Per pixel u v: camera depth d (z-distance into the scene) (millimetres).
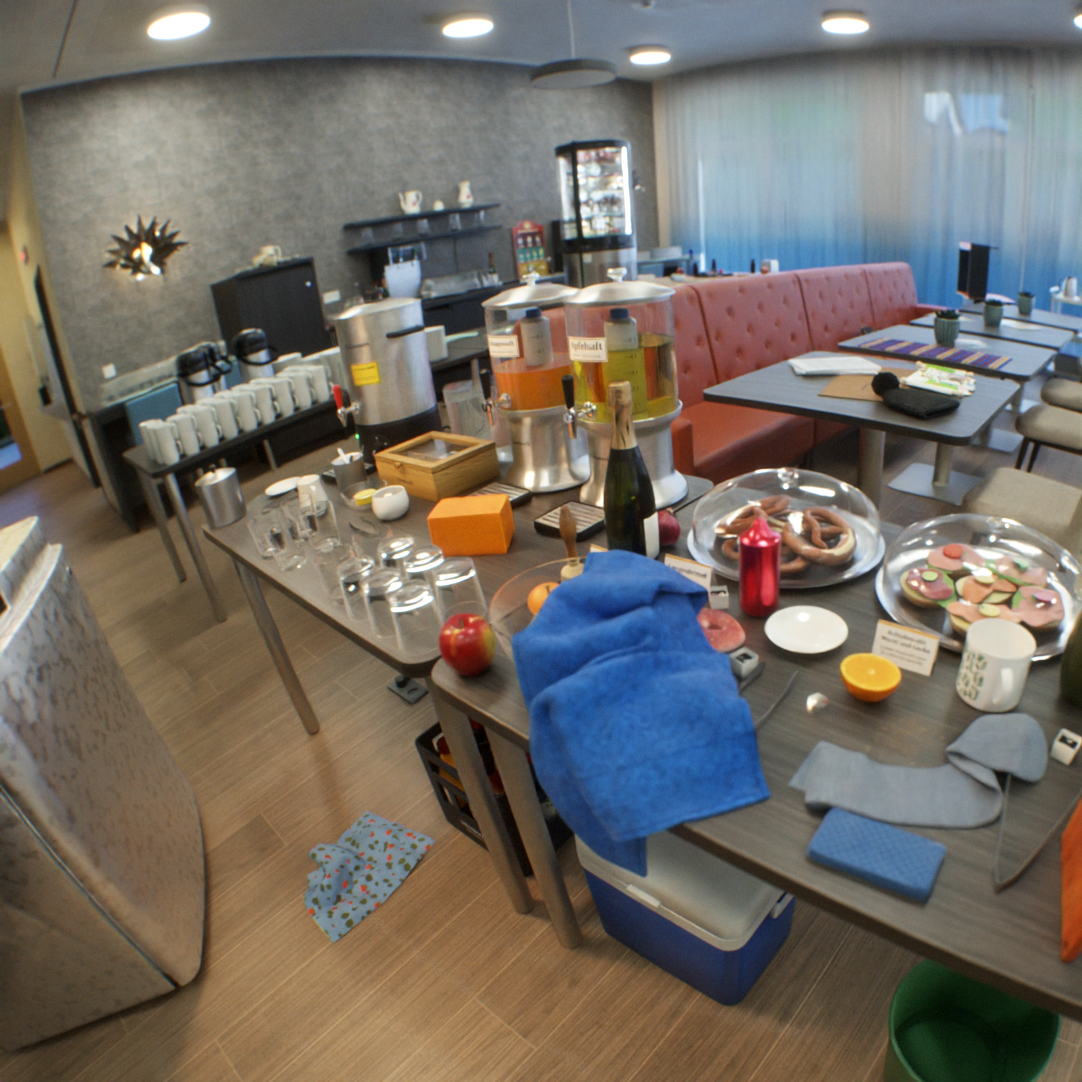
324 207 4265
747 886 1077
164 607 2663
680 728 730
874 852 622
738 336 3337
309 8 2741
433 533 1180
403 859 1496
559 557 1185
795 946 1322
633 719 736
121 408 3213
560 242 6292
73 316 2996
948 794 692
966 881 600
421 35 3819
